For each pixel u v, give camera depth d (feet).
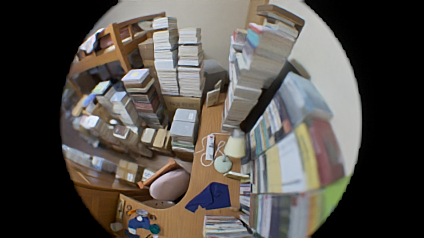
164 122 4.456
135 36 2.648
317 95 0.910
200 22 4.657
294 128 1.040
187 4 3.660
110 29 1.421
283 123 1.231
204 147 3.040
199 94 3.500
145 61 3.051
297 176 0.813
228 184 2.487
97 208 1.010
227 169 2.603
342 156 0.547
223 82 5.608
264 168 1.548
